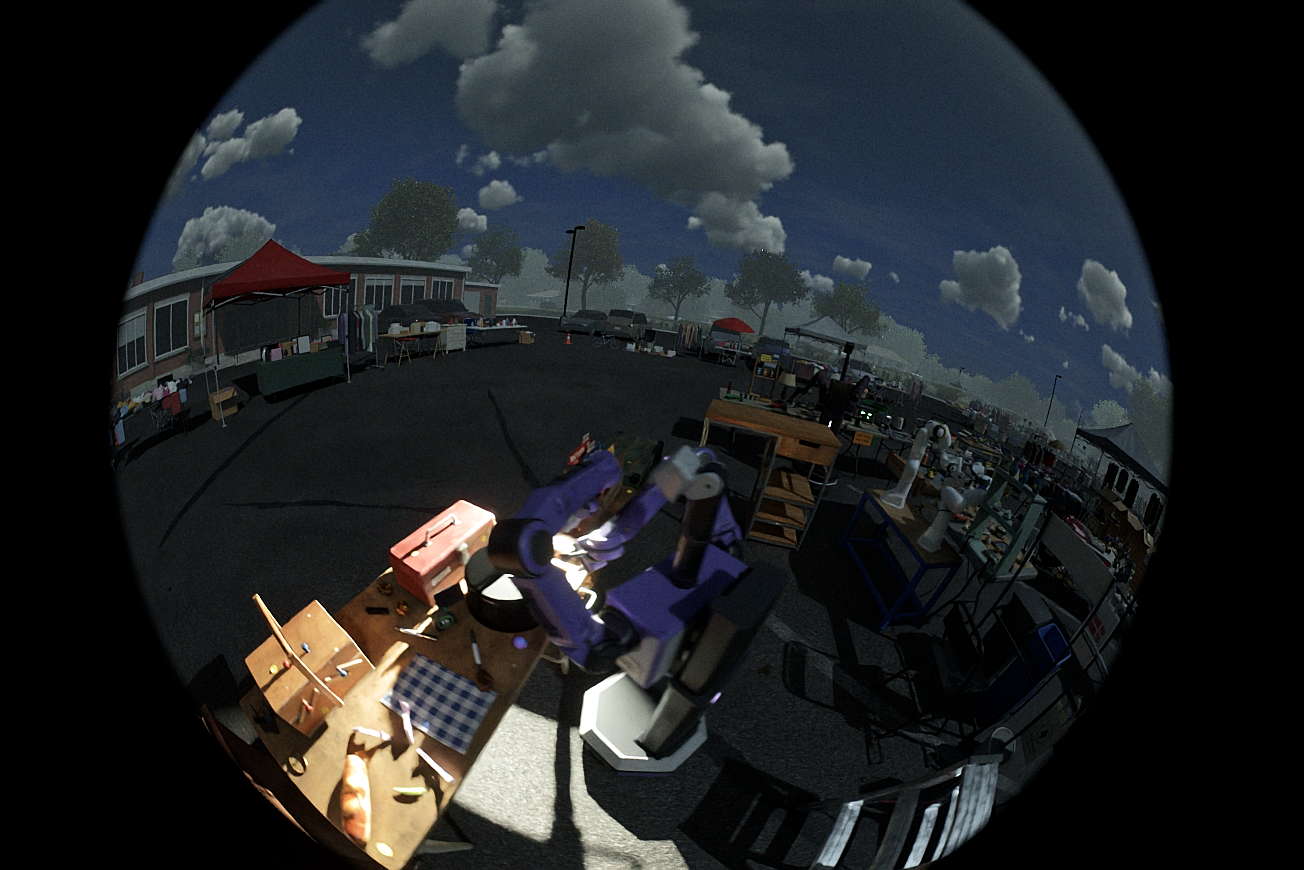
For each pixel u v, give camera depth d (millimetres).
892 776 505
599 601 1745
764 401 4140
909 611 1612
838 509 3074
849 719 939
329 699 287
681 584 658
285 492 1691
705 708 630
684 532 635
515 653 688
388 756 271
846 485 3669
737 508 2955
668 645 544
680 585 660
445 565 806
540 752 812
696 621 604
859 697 1056
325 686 293
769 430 2205
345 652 400
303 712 200
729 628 485
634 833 489
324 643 374
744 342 35400
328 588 1171
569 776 727
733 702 1150
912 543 1488
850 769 648
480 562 839
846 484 3698
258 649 220
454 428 3731
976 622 1291
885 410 5419
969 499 1279
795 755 812
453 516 932
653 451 2817
